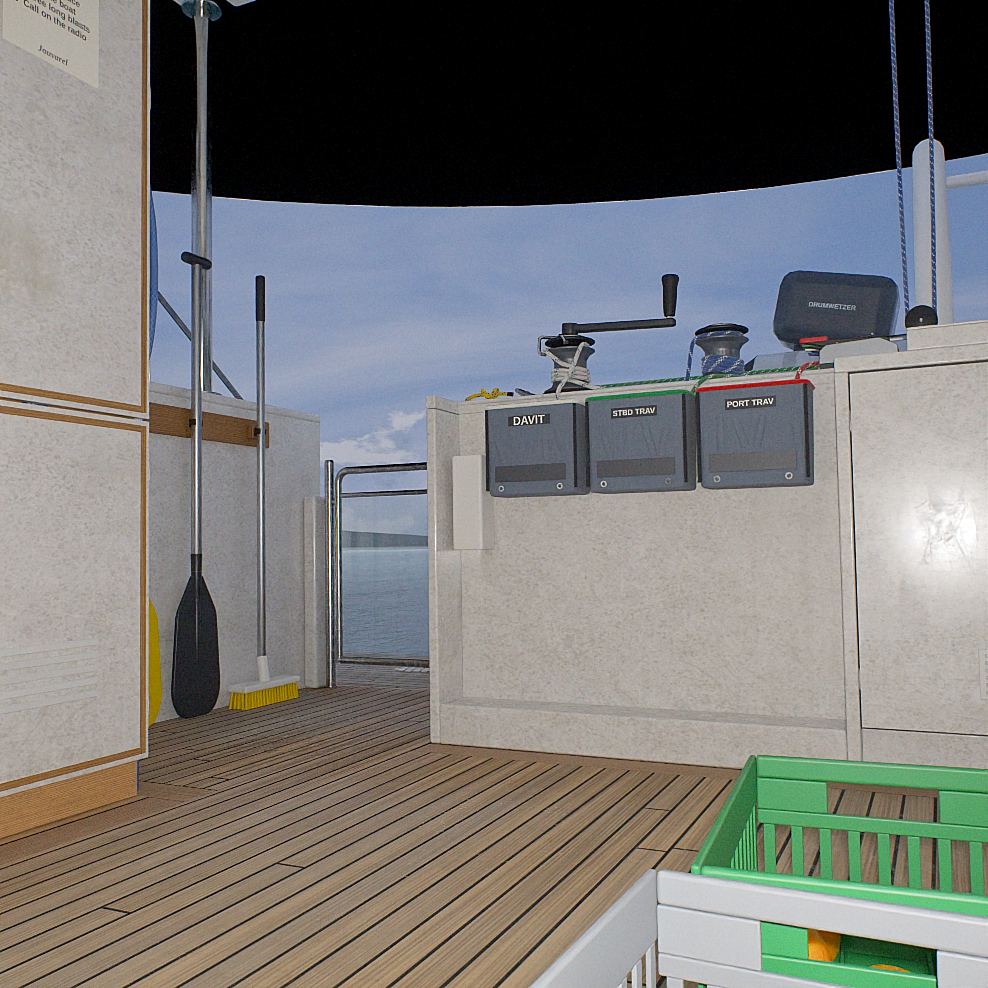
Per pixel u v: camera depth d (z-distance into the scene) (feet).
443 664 7.179
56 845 4.766
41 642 5.043
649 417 6.495
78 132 5.385
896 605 5.768
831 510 6.323
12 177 4.986
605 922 1.964
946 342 5.718
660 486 6.453
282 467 9.826
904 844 4.568
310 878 4.228
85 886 4.173
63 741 5.145
